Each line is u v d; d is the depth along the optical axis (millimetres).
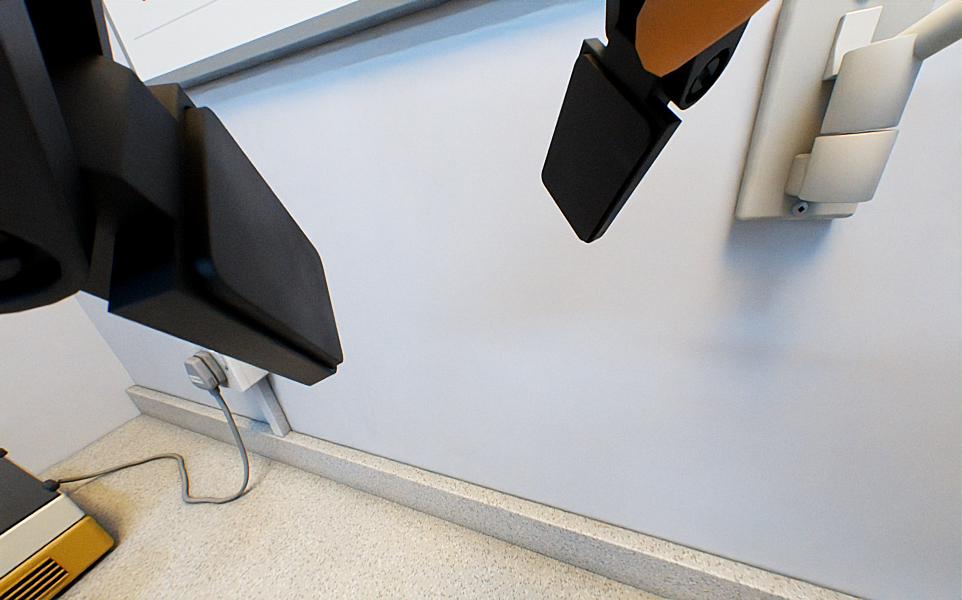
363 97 228
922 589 235
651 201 191
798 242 174
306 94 243
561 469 318
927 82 136
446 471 393
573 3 166
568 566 347
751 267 187
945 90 135
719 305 202
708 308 205
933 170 146
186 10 236
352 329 342
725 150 169
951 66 132
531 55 182
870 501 221
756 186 161
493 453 345
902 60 109
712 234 187
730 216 180
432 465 398
